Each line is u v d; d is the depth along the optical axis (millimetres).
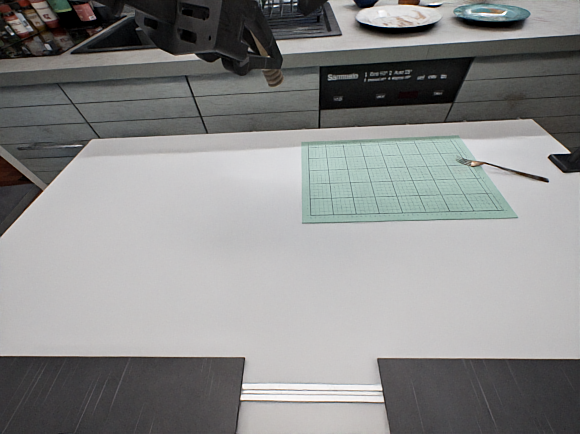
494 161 617
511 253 454
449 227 499
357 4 957
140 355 382
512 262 443
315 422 319
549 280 418
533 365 323
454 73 744
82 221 570
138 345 391
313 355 368
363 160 645
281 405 332
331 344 376
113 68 718
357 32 772
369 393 322
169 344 390
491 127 710
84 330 411
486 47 674
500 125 714
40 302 448
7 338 410
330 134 736
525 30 693
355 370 353
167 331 402
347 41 723
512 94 792
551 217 500
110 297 446
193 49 168
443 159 629
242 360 346
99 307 435
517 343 362
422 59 697
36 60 785
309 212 543
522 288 413
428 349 364
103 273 479
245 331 395
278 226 527
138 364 351
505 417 292
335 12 946
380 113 845
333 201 559
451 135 697
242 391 331
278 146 713
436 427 290
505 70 737
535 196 537
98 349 391
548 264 437
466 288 418
